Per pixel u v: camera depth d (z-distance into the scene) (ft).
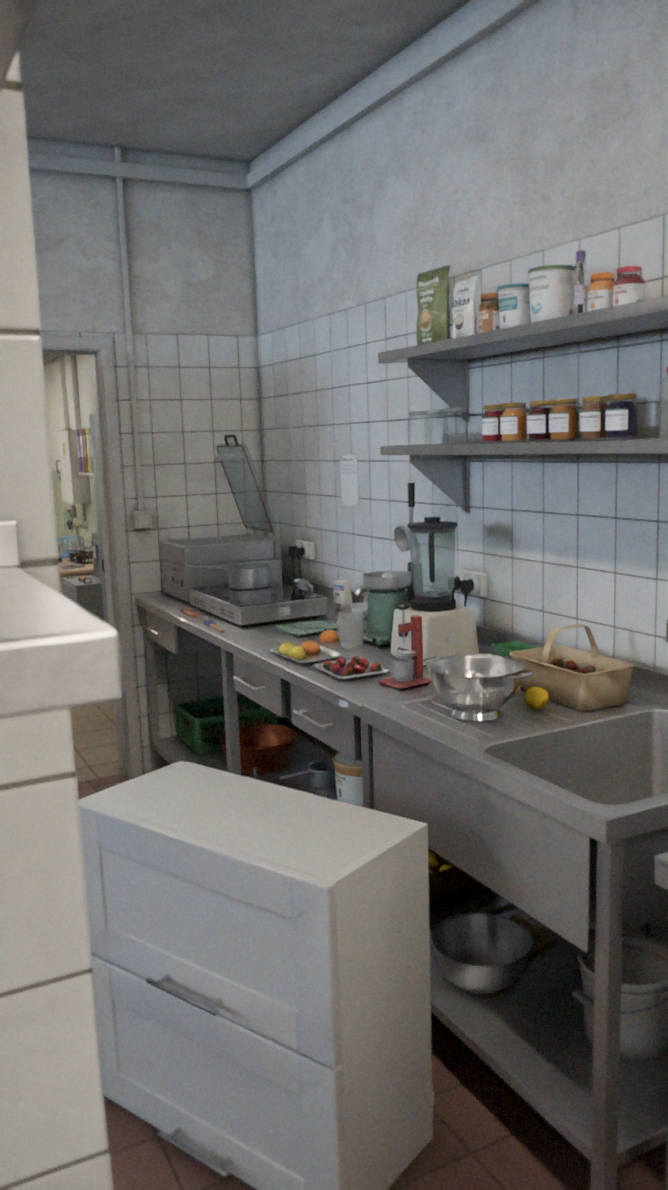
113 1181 6.638
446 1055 7.907
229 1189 6.536
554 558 9.045
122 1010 7.213
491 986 7.464
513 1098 7.358
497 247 9.348
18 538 2.002
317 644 9.989
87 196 13.419
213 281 14.437
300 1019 5.979
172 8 9.259
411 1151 6.723
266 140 13.422
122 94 11.477
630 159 7.696
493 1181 6.530
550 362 8.803
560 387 8.716
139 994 7.009
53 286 13.366
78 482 26.222
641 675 8.105
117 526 14.180
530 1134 6.965
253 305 14.786
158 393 14.249
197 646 13.114
